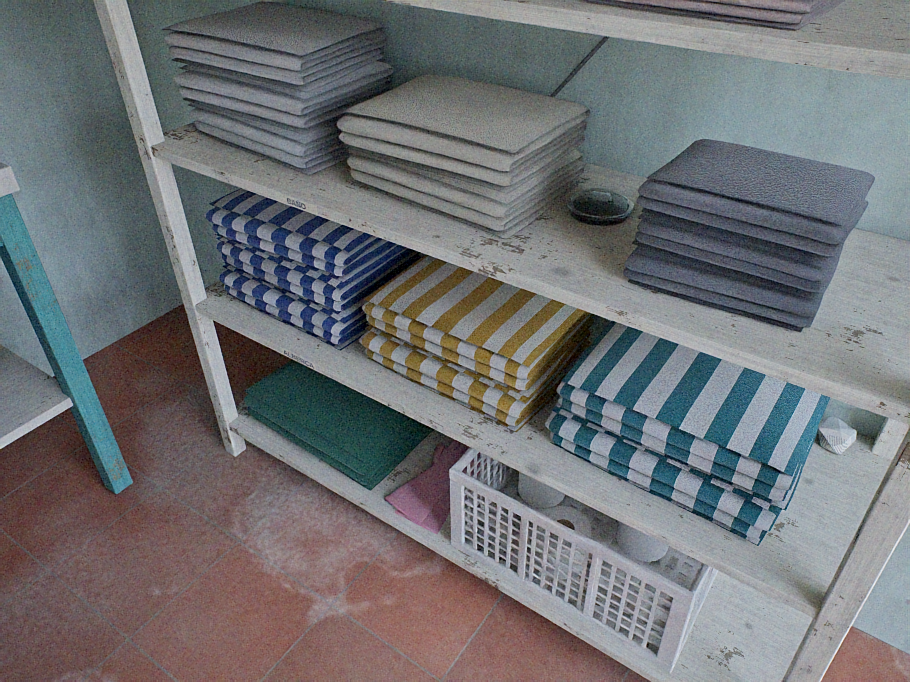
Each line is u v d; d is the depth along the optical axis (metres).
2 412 1.628
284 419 1.769
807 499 1.182
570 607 1.423
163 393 2.165
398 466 1.756
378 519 1.777
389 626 1.549
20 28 1.839
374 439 1.685
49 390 1.686
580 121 1.171
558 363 1.326
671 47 1.159
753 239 0.880
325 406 1.774
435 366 1.357
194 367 2.262
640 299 0.978
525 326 1.296
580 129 1.200
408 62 1.476
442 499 1.665
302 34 1.264
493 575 1.508
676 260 0.962
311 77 1.237
